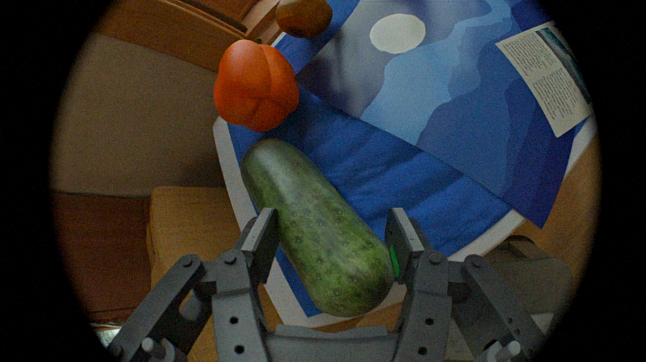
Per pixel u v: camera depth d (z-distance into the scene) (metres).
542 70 0.063
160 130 0.367
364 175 0.138
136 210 0.427
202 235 0.311
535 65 0.066
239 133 0.229
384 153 0.132
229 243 0.344
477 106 0.096
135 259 0.346
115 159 0.318
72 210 0.219
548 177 0.066
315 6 0.129
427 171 0.115
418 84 0.119
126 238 0.354
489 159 0.092
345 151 0.148
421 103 0.118
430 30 0.112
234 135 0.236
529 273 0.251
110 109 0.229
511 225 0.081
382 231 0.128
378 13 0.137
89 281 0.186
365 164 0.139
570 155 0.055
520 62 0.073
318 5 0.130
